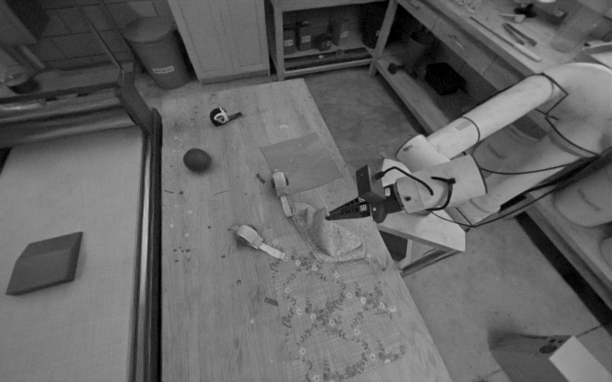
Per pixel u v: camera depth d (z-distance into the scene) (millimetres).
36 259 670
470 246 1624
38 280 641
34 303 641
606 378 969
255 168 892
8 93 746
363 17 2799
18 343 593
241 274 692
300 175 879
